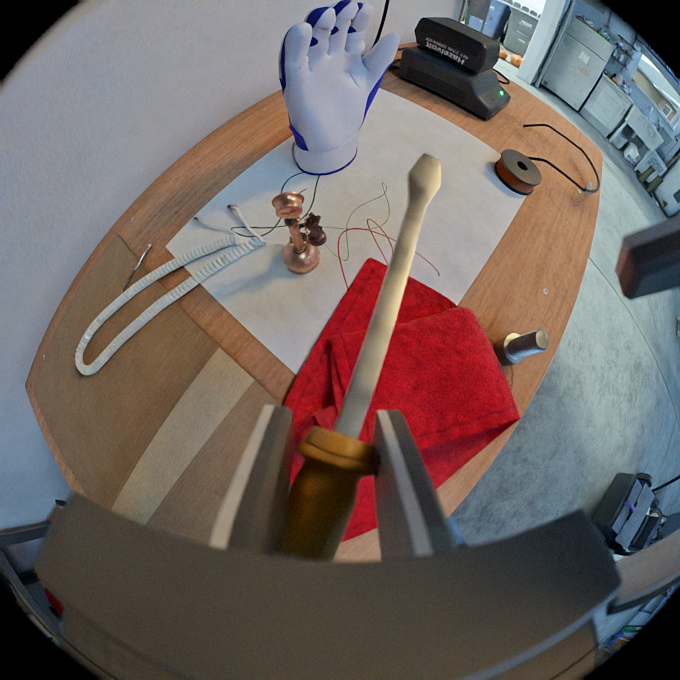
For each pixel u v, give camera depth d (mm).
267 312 274
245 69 278
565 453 1023
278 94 356
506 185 310
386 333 99
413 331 254
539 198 312
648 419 1022
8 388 211
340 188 305
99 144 196
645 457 961
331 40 146
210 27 167
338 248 288
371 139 325
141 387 253
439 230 294
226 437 245
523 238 296
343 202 301
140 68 154
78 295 277
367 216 297
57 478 407
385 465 72
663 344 1133
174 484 233
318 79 180
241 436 246
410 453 69
